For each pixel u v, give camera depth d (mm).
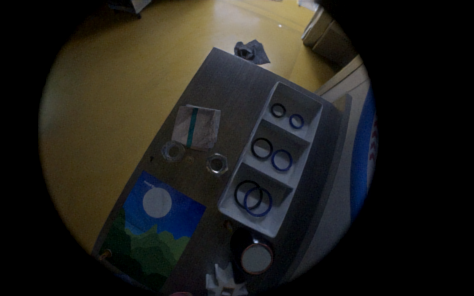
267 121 333
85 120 1211
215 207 320
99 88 1289
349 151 321
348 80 434
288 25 1503
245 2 1591
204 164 343
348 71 445
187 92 389
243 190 326
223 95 387
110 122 1207
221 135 360
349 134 345
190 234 305
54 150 1140
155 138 358
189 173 338
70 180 1081
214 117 363
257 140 350
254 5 1579
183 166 341
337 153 290
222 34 1446
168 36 1438
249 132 362
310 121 364
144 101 1254
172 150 350
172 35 1442
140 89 1283
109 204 1044
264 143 353
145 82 1301
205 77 400
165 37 1435
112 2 1392
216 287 239
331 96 511
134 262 286
